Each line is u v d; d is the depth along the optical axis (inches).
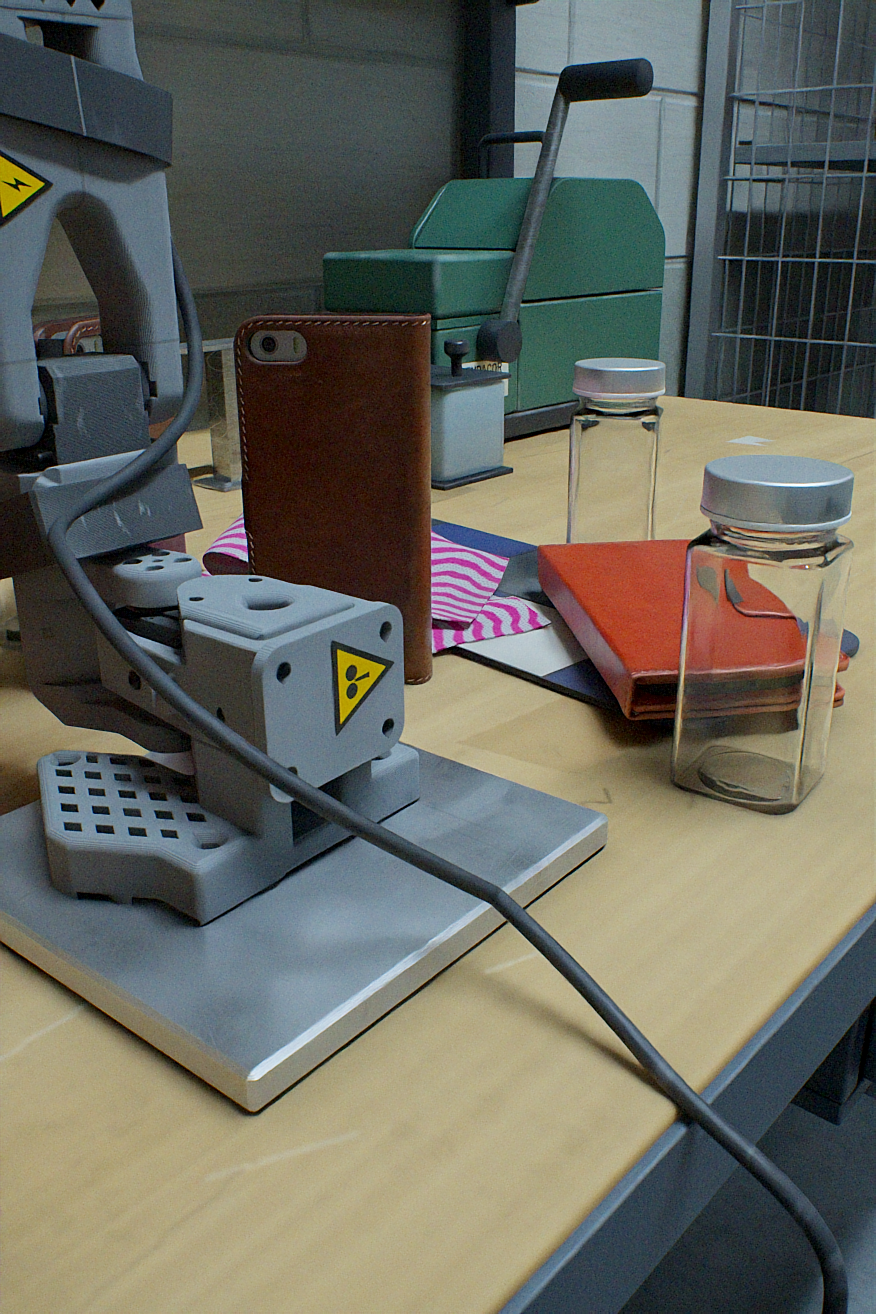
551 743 16.08
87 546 12.16
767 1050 10.53
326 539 17.45
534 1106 9.54
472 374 31.41
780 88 64.72
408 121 43.96
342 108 41.39
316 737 11.35
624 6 52.27
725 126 57.60
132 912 11.47
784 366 73.45
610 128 53.67
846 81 70.65
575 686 17.60
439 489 30.72
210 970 10.58
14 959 11.48
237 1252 8.20
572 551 21.12
